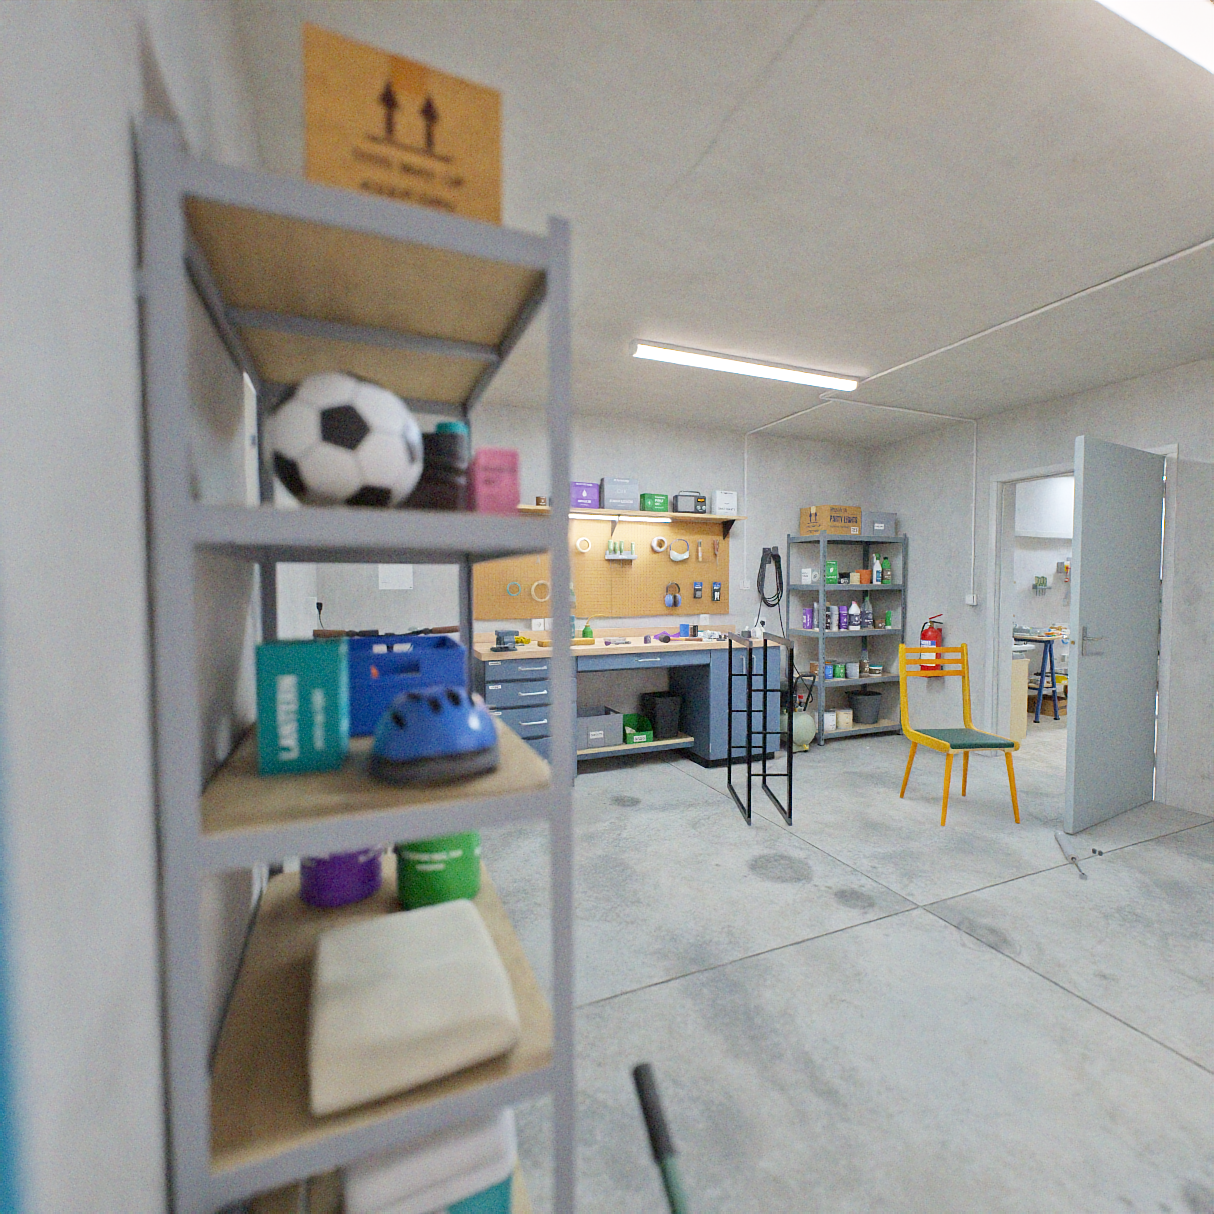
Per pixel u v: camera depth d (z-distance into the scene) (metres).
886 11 1.315
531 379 3.676
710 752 4.206
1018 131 1.665
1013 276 2.452
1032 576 6.486
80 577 0.534
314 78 0.774
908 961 2.081
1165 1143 1.404
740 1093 1.543
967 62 1.444
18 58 0.448
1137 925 2.298
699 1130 1.439
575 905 2.447
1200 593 3.393
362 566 3.880
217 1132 0.797
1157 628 3.559
